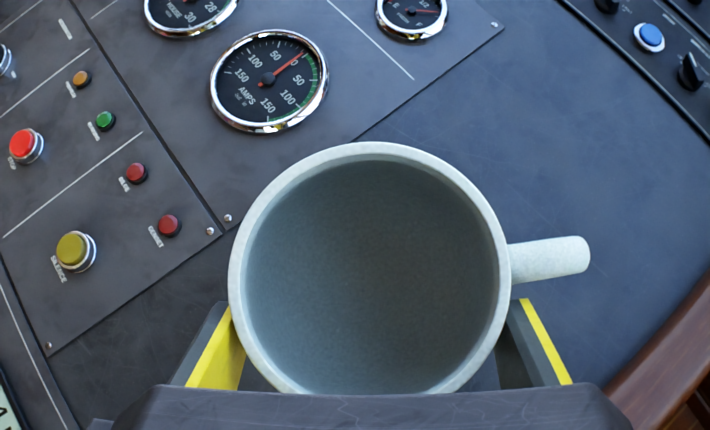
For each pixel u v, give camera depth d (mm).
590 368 295
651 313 297
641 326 296
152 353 363
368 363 216
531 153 362
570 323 310
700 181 321
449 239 215
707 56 352
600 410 87
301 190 200
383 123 396
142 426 99
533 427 87
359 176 211
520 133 370
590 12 392
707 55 352
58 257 389
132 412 107
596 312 308
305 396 105
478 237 185
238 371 167
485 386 308
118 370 362
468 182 153
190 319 367
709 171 321
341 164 180
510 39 402
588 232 330
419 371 200
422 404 99
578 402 90
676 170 329
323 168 170
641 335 293
